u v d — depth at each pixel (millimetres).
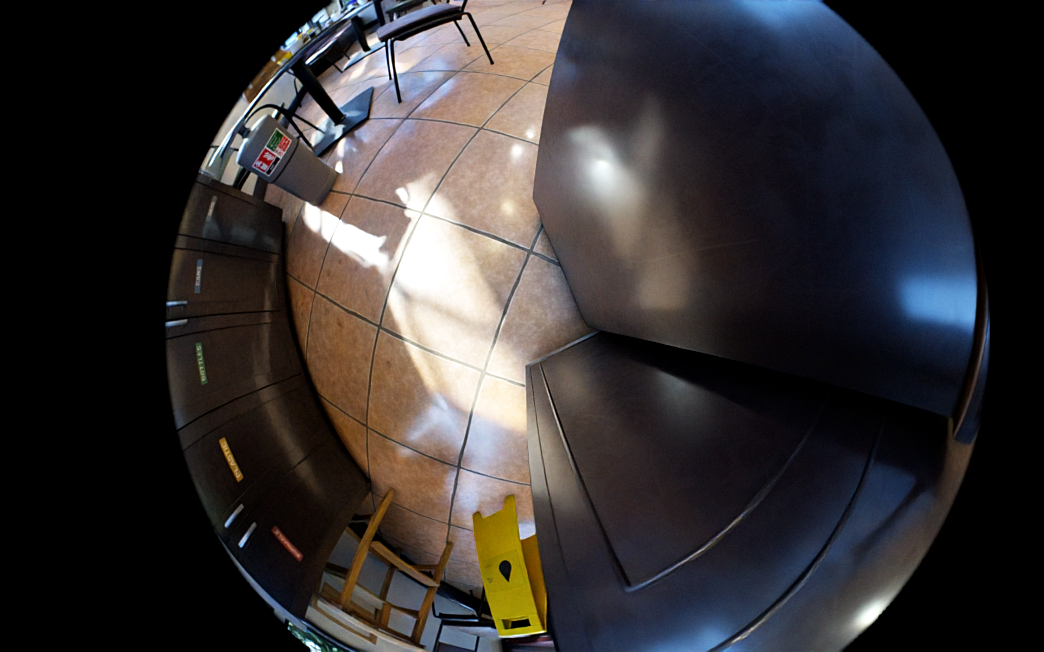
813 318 87
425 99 463
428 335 633
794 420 104
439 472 673
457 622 306
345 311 527
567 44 104
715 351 199
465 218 624
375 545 315
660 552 76
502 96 567
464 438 695
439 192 584
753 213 101
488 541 575
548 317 733
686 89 77
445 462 680
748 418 136
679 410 192
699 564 59
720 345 189
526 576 417
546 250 708
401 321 602
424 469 655
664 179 156
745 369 194
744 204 104
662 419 192
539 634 550
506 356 709
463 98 520
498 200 645
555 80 173
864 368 52
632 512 112
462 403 683
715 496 94
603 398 282
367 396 577
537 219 688
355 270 524
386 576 343
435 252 611
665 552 75
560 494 150
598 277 414
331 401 517
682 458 138
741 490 87
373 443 587
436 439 665
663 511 103
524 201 668
